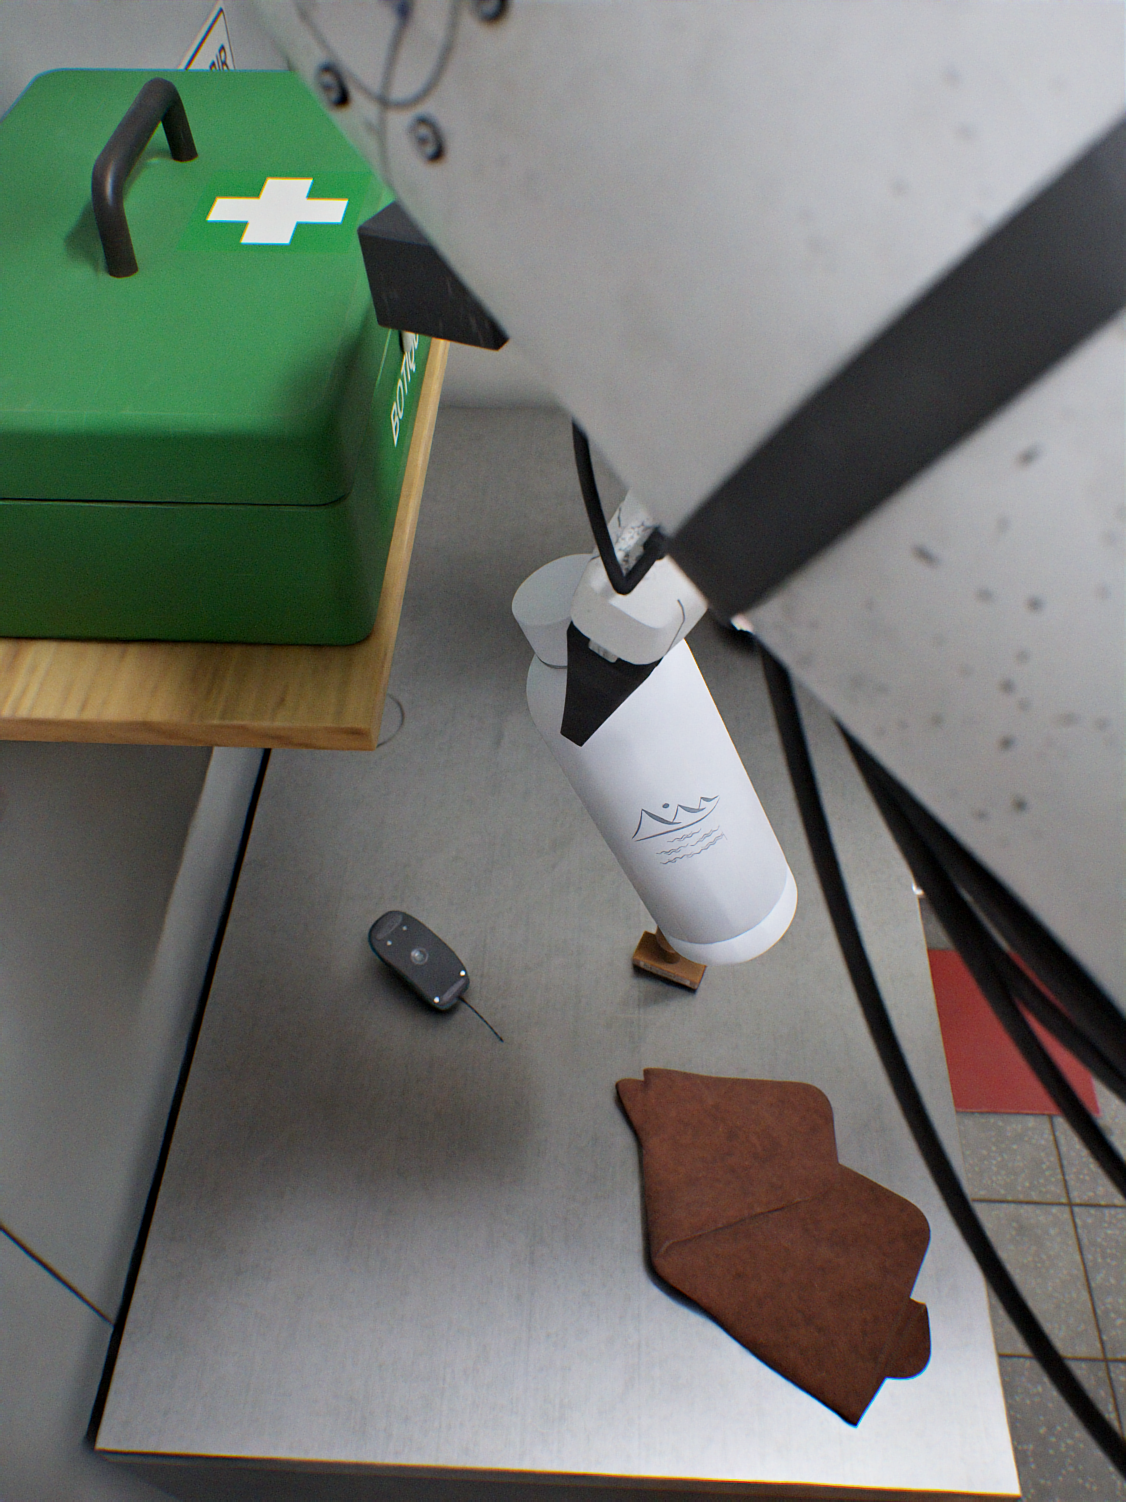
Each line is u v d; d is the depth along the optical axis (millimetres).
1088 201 102
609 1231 782
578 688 422
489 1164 810
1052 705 123
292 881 958
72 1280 715
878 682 137
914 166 107
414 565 1199
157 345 432
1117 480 110
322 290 456
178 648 487
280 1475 740
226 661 482
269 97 569
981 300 106
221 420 404
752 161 112
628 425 141
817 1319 737
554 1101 839
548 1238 779
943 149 106
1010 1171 1699
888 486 117
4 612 475
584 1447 702
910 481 115
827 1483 690
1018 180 104
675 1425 709
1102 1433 212
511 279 141
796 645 146
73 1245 715
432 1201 795
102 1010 748
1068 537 113
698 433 131
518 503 1260
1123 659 116
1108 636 116
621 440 145
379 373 482
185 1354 736
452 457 1312
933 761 141
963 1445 702
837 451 118
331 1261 771
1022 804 135
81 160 528
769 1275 749
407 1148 818
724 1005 885
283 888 954
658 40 112
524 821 995
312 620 471
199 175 518
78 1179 720
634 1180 803
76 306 450
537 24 118
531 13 117
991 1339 738
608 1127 826
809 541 126
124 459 414
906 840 200
